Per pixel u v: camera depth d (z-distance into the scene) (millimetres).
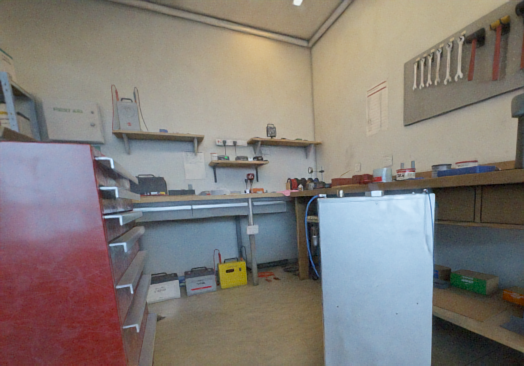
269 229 3369
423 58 1955
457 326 1702
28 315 604
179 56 2721
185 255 2958
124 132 2393
